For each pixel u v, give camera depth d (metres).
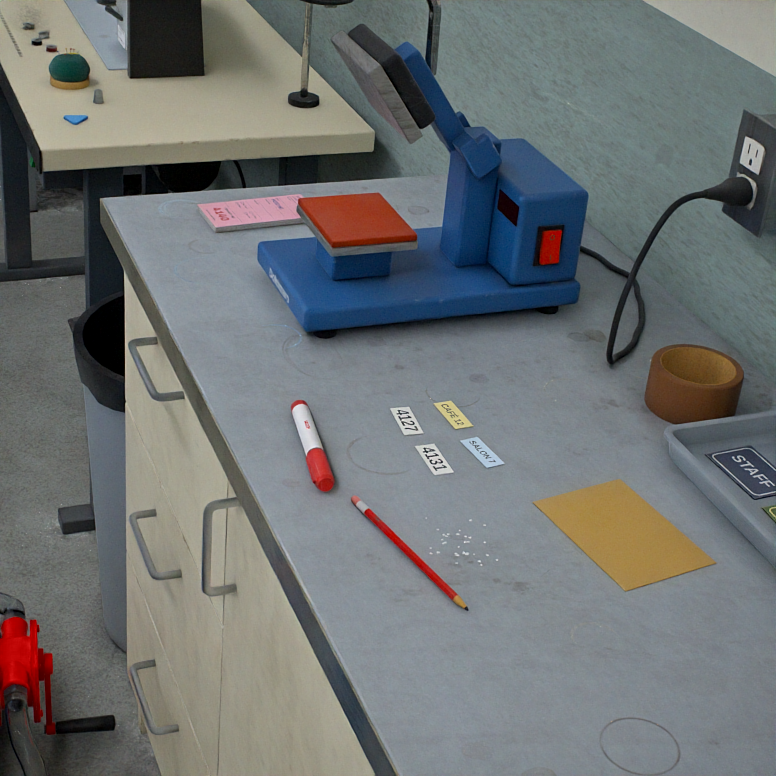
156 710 2.012
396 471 1.343
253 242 1.746
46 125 2.345
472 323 1.613
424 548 1.243
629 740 1.062
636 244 1.792
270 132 2.404
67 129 2.338
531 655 1.134
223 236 1.754
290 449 1.359
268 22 3.083
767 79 1.511
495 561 1.236
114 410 2.149
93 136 2.321
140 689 1.927
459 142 1.553
